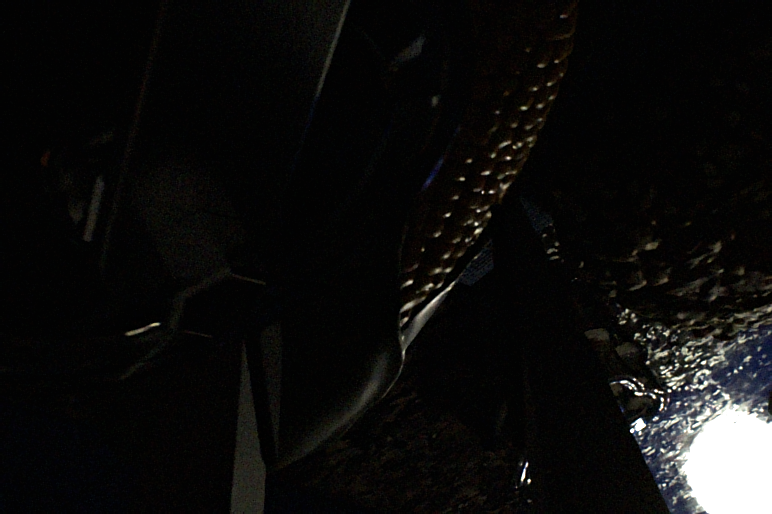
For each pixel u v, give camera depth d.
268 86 0.144
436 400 0.504
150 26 0.135
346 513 2.684
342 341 0.330
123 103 0.142
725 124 0.414
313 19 0.140
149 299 0.160
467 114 0.308
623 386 0.511
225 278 0.150
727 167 0.417
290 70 0.144
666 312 0.449
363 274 0.322
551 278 0.268
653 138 0.412
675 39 0.413
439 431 0.519
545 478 0.228
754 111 0.413
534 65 0.311
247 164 0.151
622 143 0.412
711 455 0.622
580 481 0.227
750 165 0.416
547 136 0.333
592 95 0.417
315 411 0.344
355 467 0.514
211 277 0.150
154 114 0.141
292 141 0.151
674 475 0.622
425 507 0.554
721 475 0.641
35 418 2.136
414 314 0.336
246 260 0.152
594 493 0.225
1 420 2.108
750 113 0.413
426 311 0.339
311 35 0.142
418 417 0.507
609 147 0.412
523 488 0.575
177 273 0.150
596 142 0.415
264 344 0.269
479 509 0.573
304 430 0.349
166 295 0.152
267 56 0.141
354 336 0.330
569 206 0.422
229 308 0.153
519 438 0.273
